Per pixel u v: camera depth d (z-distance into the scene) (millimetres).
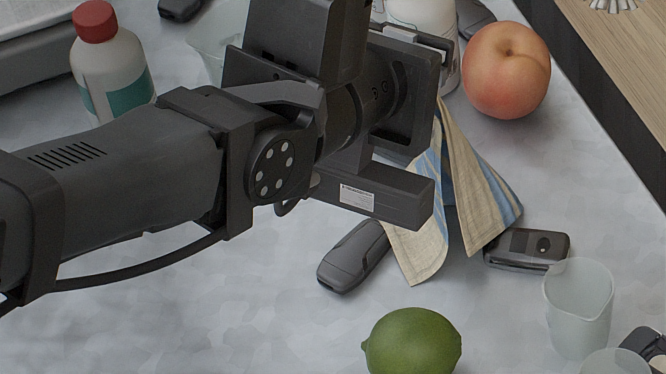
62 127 1391
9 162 791
